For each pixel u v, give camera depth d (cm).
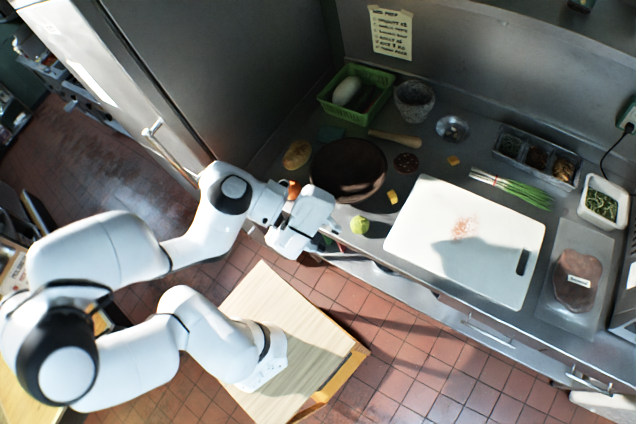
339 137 112.3
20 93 357.4
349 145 105.8
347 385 155.4
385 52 111.2
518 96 93.0
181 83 75.2
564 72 75.1
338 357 84.3
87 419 166.1
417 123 111.0
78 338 28.3
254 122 107.1
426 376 150.0
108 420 164.3
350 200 94.4
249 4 80.4
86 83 94.4
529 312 76.7
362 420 145.9
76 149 301.0
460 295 83.0
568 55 70.1
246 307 95.5
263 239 160.4
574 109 82.4
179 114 80.5
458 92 105.8
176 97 75.9
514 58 82.5
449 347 154.1
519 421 129.1
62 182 280.9
